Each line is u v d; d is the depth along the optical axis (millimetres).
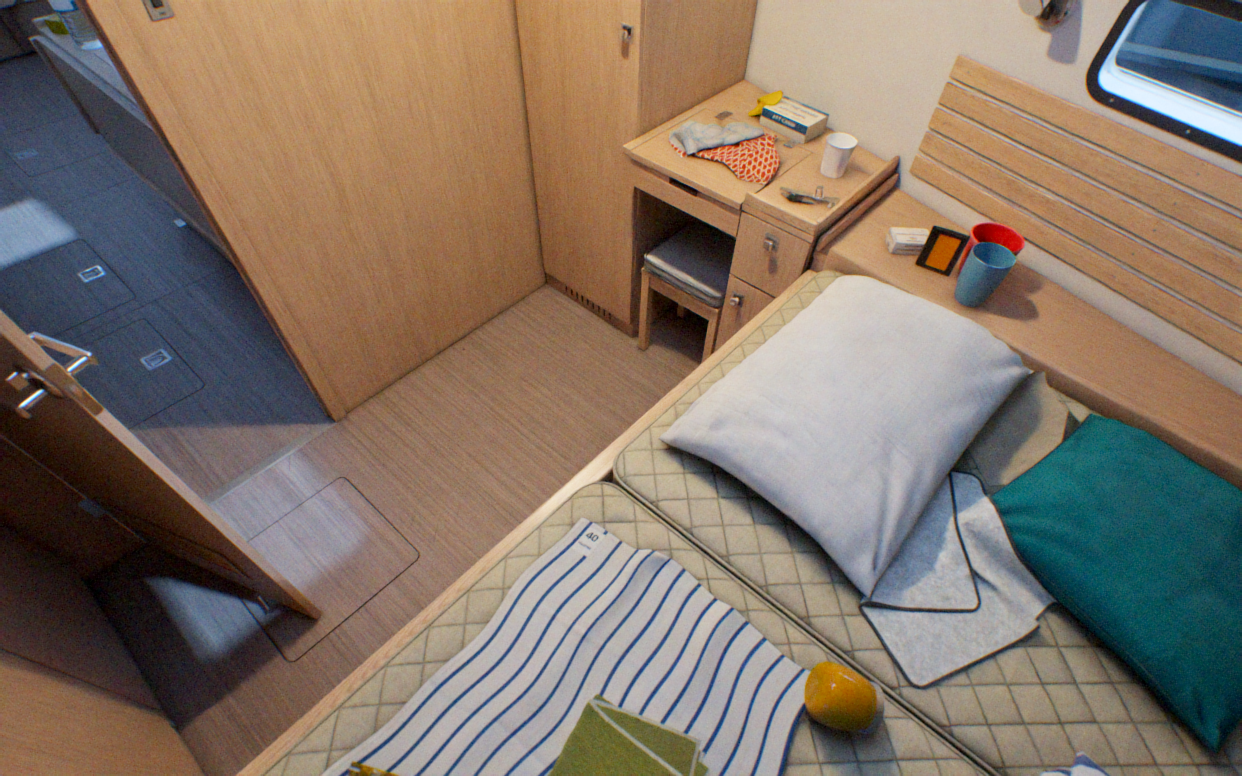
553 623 832
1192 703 740
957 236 1272
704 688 783
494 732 742
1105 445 909
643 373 2110
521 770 723
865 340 981
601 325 2255
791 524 942
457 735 743
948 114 1373
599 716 755
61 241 2494
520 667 795
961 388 954
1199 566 790
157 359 2117
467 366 2113
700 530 936
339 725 755
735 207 1440
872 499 852
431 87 1580
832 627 845
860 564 848
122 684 1272
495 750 734
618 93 1559
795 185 1478
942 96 1366
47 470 1382
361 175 1566
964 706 783
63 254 2443
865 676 826
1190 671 744
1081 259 1271
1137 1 1028
